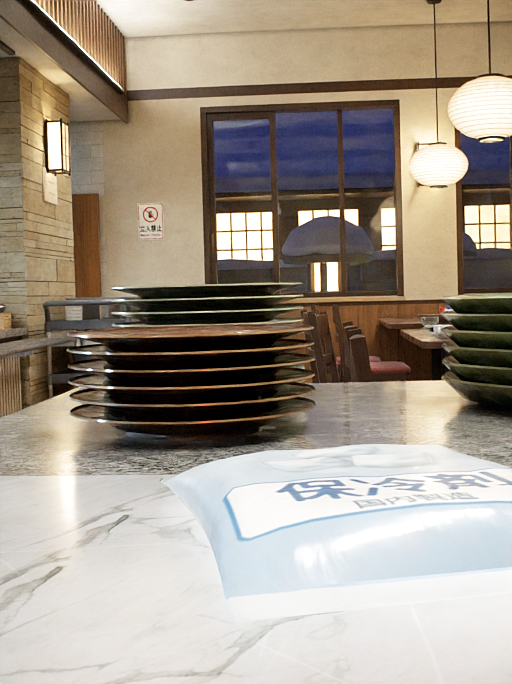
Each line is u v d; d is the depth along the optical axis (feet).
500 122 14.273
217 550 0.949
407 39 23.495
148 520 1.244
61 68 18.045
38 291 18.364
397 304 23.860
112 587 0.959
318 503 0.970
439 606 0.874
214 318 2.464
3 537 1.171
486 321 2.207
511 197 23.798
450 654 0.757
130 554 1.081
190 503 1.178
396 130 23.634
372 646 0.780
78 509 1.318
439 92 23.510
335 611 0.817
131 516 1.269
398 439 1.875
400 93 23.578
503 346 2.192
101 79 21.180
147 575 0.998
